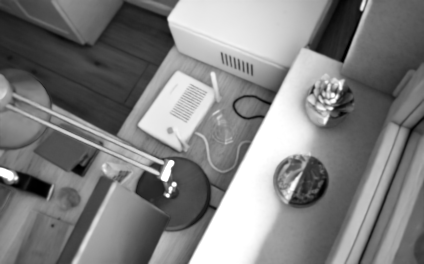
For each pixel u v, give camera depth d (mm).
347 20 1125
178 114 1027
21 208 907
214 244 686
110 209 479
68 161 867
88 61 1914
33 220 872
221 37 947
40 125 611
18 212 904
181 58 1128
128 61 1892
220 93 1077
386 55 656
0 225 896
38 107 554
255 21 955
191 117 1021
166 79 1108
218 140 1030
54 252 847
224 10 975
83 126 577
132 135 1057
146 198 870
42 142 894
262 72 988
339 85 670
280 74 951
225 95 1074
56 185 920
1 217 903
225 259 675
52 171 934
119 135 1060
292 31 936
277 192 634
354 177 705
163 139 1007
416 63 633
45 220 875
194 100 1037
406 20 560
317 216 687
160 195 868
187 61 1123
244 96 1062
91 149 909
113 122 1783
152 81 1110
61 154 878
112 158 932
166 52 1890
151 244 704
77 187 913
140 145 1044
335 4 1078
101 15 1886
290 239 677
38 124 607
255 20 956
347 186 701
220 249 682
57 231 863
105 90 1846
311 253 665
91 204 460
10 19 2067
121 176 873
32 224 871
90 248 462
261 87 1073
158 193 870
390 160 610
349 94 681
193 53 1086
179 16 981
